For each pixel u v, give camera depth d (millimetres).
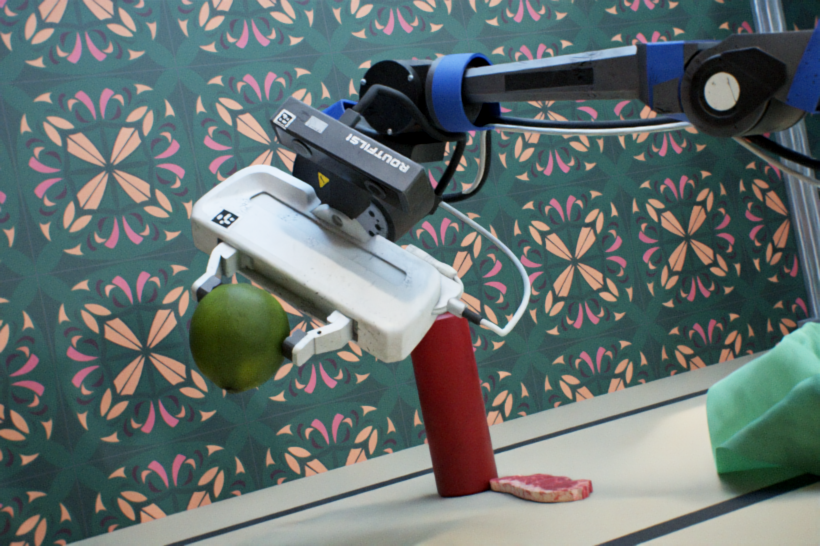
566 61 1018
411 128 1102
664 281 1909
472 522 1133
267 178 1118
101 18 1536
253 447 1577
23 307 1461
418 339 1055
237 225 1090
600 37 1893
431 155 1128
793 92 905
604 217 1867
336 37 1684
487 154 1132
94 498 1480
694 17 1984
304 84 1655
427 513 1214
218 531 1342
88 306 1496
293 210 1106
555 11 1858
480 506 1197
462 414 1261
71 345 1483
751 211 2004
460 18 1779
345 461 1634
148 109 1553
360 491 1413
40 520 1449
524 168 1807
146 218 1539
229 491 1557
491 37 1801
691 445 1299
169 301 1543
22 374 1454
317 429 1620
